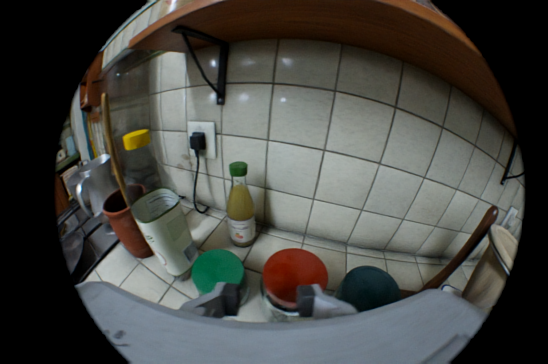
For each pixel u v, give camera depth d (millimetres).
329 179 318
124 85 302
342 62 208
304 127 280
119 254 236
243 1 88
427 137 225
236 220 301
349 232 369
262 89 261
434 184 260
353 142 272
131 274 213
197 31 145
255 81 255
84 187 277
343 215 350
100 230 294
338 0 78
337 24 128
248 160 339
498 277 58
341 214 350
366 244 376
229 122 306
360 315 54
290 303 147
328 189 329
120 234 202
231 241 356
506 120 100
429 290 60
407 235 334
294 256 199
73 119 581
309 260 196
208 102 292
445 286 159
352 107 243
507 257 51
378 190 302
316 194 341
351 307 70
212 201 429
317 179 326
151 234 170
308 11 109
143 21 177
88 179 217
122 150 453
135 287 195
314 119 269
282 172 335
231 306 80
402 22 78
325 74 226
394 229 335
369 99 229
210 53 236
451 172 236
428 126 215
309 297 86
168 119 333
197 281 191
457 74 113
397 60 179
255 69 243
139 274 222
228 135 323
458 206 260
